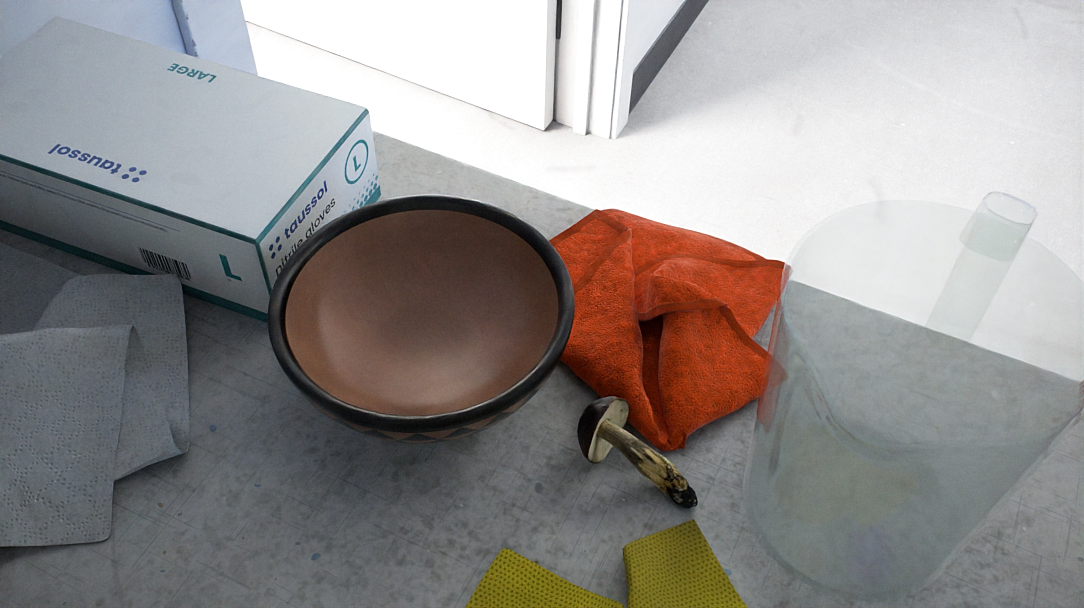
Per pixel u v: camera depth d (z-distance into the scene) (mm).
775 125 2117
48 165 537
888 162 2049
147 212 524
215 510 483
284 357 465
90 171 535
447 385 502
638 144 2068
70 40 609
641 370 522
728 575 467
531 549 474
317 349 499
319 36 2217
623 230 596
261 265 519
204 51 845
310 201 543
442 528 480
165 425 504
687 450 511
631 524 483
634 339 532
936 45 2314
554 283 505
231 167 539
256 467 499
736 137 2089
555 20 1917
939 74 2243
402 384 502
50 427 489
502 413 458
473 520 483
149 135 555
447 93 2142
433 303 536
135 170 536
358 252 532
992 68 2261
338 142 555
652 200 1961
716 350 532
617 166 2023
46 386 494
